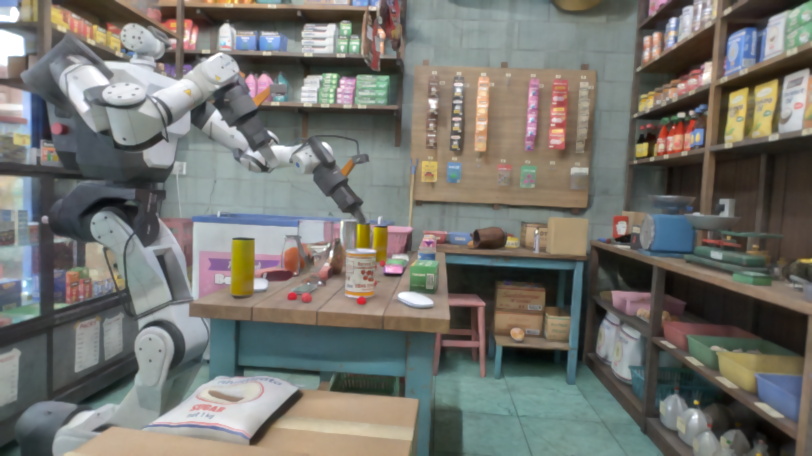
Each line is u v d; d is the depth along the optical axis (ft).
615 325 9.679
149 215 4.669
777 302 4.695
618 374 8.970
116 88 3.412
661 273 7.379
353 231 5.612
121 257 4.462
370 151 10.956
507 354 11.015
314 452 2.552
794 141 5.802
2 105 9.527
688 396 8.390
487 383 9.337
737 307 7.892
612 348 9.681
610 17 10.429
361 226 6.312
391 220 11.019
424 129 10.739
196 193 11.299
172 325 4.460
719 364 5.846
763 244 7.251
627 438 7.399
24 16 6.891
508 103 10.580
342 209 4.858
